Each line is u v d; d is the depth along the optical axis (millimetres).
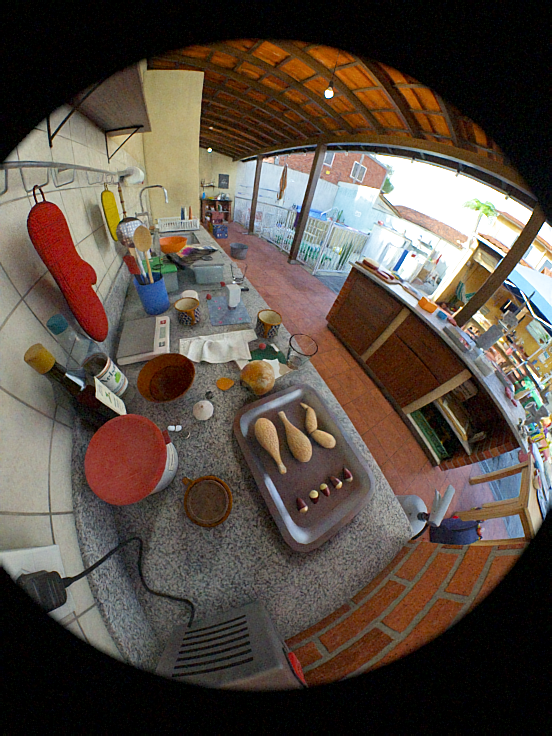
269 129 2020
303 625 140
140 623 96
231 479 312
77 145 163
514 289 1618
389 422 1427
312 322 2221
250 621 115
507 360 1841
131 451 220
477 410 1019
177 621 126
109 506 225
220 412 398
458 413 996
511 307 2788
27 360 122
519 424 474
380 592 152
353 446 364
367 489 306
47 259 149
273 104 1186
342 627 112
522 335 2672
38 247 126
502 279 687
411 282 5233
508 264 592
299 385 453
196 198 1923
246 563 218
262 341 569
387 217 4974
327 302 2662
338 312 1897
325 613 155
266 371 415
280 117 1417
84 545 127
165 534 228
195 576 191
